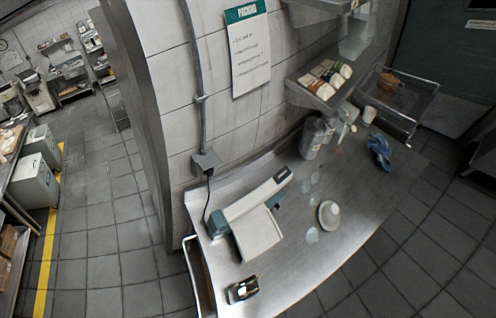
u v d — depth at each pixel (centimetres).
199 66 42.3
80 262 141.4
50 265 150.4
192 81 47.3
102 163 239.2
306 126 34.4
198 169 56.6
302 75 29.6
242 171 57.3
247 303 18.5
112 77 422.0
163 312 73.1
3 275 129.2
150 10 40.3
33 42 441.0
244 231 38.6
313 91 22.5
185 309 65.8
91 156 261.6
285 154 47.2
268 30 31.7
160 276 98.6
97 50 430.8
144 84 50.1
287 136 46.1
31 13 402.0
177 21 40.2
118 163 224.8
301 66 32.0
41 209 220.4
